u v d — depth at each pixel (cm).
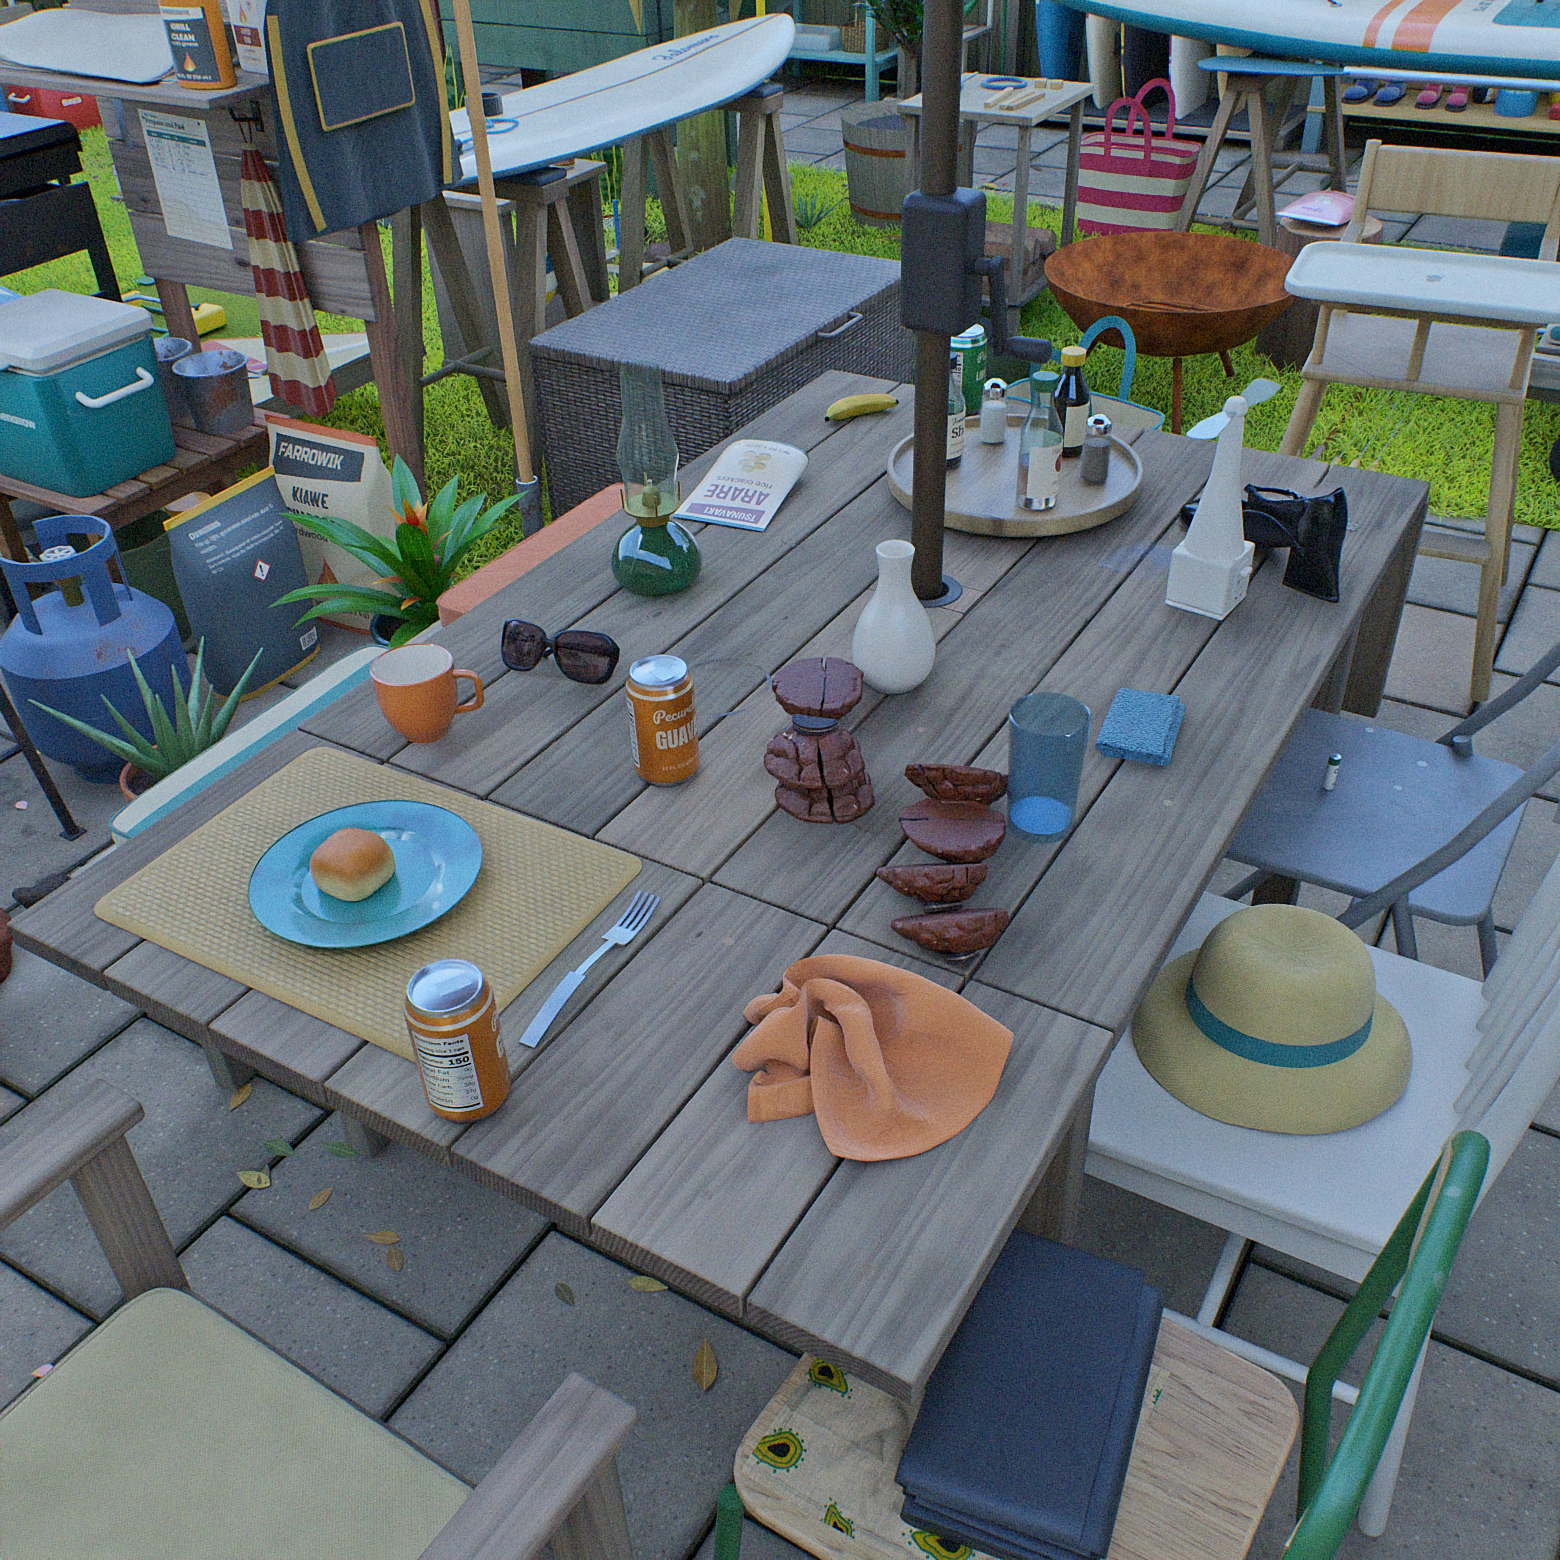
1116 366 435.7
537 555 244.6
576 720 159.5
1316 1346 179.4
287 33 253.4
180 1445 121.8
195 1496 118.5
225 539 288.4
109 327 280.9
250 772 153.5
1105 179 522.9
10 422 285.4
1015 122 415.1
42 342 272.8
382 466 302.0
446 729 158.4
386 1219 198.6
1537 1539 160.2
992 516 186.1
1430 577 329.3
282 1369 127.0
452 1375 179.8
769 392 307.3
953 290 154.1
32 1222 200.1
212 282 312.2
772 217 429.5
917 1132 112.3
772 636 172.1
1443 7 419.9
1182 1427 123.3
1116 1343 121.9
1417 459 374.2
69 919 135.9
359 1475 119.0
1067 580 180.6
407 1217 198.7
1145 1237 192.6
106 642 264.0
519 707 161.7
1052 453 184.7
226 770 197.7
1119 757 150.6
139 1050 225.2
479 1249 194.3
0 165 291.4
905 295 157.1
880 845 140.6
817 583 182.0
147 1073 221.3
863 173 539.3
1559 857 149.5
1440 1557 159.0
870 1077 113.6
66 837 267.7
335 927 131.4
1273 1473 119.9
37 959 242.4
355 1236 196.5
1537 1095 120.4
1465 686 293.8
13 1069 222.8
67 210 305.9
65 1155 124.8
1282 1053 147.0
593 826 144.3
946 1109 114.3
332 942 129.3
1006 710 158.3
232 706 257.1
